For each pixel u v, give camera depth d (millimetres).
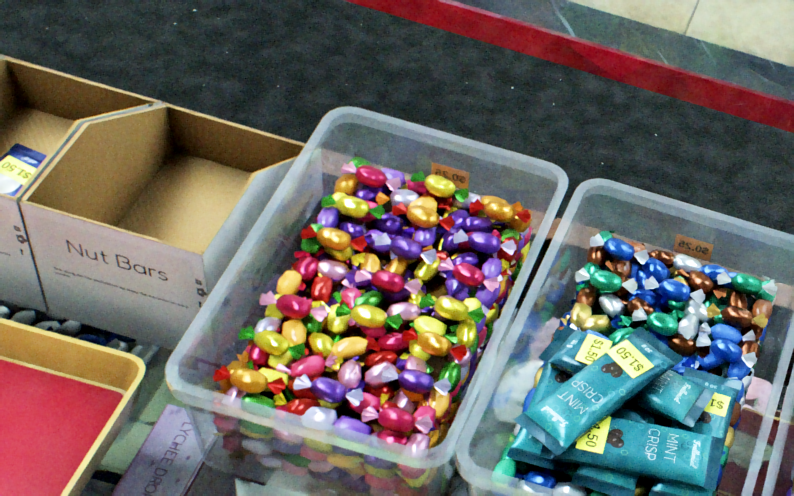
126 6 2860
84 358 1089
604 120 2919
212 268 1070
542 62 2993
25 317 1364
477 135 2821
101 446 1041
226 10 2908
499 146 2814
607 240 1178
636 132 2914
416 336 1085
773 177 2909
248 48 2851
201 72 2784
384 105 2824
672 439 1038
